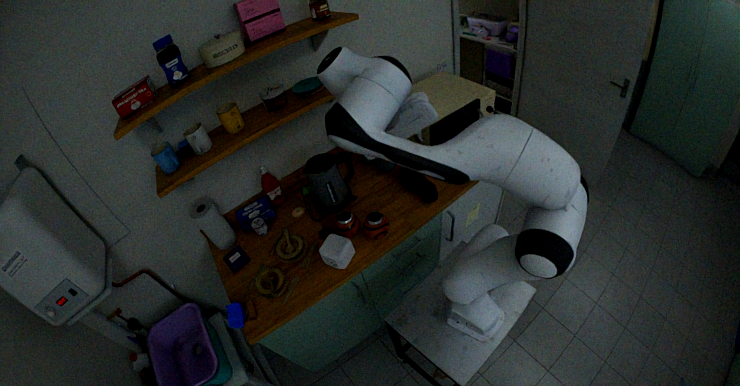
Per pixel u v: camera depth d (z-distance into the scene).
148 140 0.905
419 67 1.530
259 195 1.349
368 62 0.470
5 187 0.518
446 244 1.539
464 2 2.922
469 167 0.410
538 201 0.392
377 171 1.404
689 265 1.389
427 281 1.089
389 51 1.357
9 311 0.491
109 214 0.916
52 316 0.582
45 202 0.582
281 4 0.940
